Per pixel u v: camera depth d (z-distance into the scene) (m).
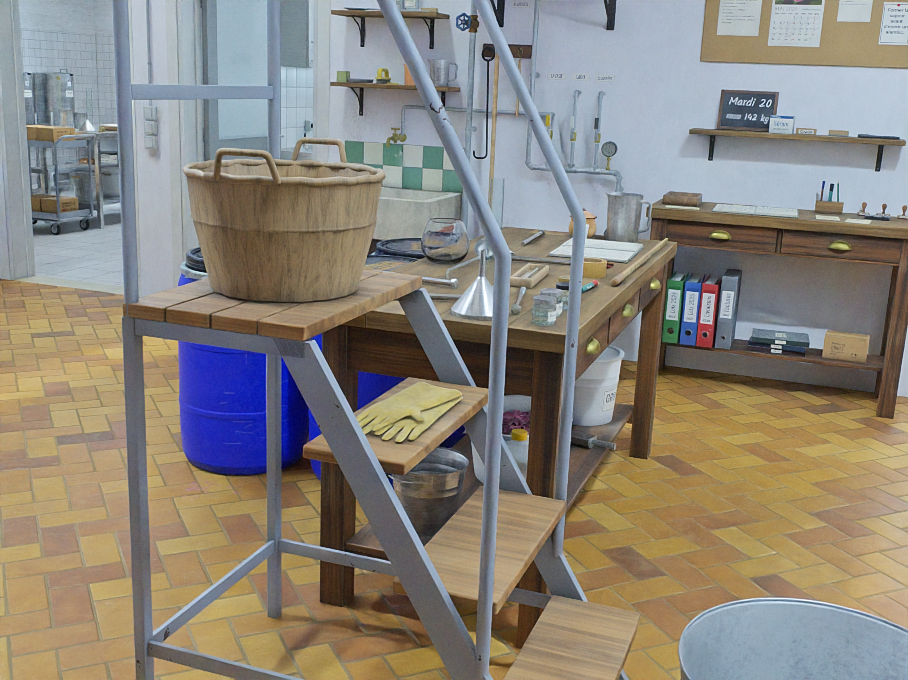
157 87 2.059
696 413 4.771
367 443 1.964
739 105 5.127
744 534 3.491
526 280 2.990
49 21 12.374
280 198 2.023
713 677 2.273
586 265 3.182
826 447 4.384
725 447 4.330
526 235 4.018
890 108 4.916
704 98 5.201
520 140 5.579
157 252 6.561
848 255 4.719
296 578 3.057
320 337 3.601
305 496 3.652
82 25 12.911
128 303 2.066
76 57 12.880
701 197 5.225
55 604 2.853
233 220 2.054
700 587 3.106
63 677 2.517
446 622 1.970
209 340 2.019
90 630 2.730
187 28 6.203
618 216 3.907
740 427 4.595
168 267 6.557
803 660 2.318
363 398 3.566
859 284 5.136
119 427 4.261
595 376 3.846
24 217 7.033
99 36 13.140
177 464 3.893
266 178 2.004
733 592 3.085
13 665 2.559
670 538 3.435
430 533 2.911
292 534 3.344
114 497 3.572
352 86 5.636
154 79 6.292
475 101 5.619
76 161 12.507
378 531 1.979
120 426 4.273
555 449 2.568
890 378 4.768
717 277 5.371
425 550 2.156
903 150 4.936
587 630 2.351
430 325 2.472
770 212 4.828
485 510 1.887
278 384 2.671
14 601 2.860
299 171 2.410
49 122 12.038
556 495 2.454
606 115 5.389
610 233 3.947
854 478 4.043
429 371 2.652
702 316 5.071
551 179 5.566
